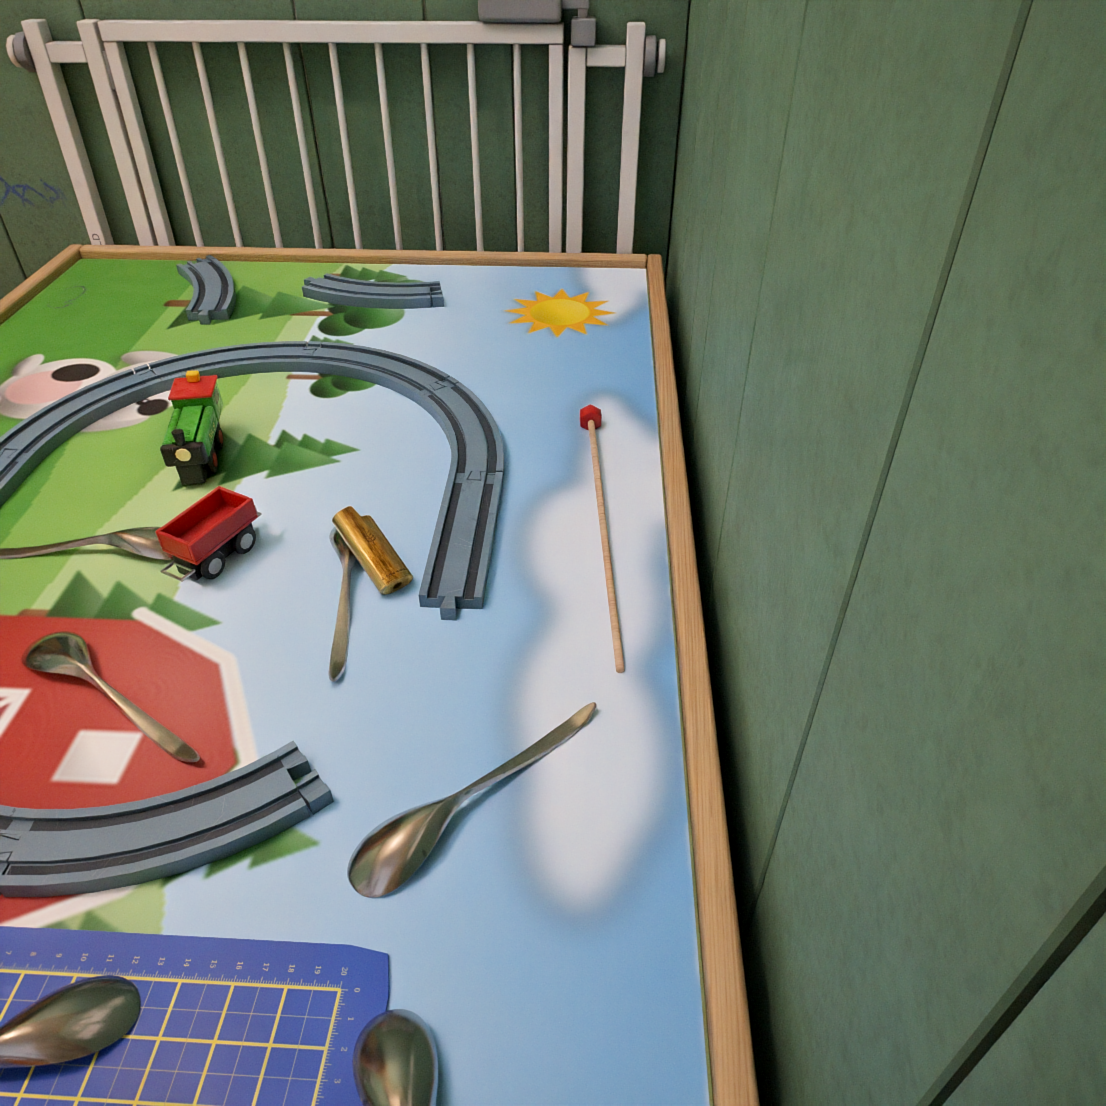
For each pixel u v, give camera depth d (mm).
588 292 1004
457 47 1001
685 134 969
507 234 1139
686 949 420
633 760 505
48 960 415
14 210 1155
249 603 608
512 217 1124
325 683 551
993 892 197
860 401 306
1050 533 177
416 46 1003
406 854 445
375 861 445
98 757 508
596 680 552
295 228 1150
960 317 225
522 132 1057
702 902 428
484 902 439
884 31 293
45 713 533
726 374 615
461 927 429
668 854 459
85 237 1174
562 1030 393
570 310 968
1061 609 172
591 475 724
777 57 471
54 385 844
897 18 280
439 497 702
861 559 304
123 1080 375
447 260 1066
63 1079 376
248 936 426
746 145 562
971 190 223
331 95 1042
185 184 1089
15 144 1099
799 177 410
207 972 410
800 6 420
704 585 693
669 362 850
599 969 413
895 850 258
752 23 555
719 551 620
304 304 983
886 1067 260
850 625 309
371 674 557
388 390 834
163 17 998
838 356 335
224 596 613
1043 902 176
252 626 590
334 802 484
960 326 224
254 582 624
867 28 312
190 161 1101
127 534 639
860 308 309
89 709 536
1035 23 190
